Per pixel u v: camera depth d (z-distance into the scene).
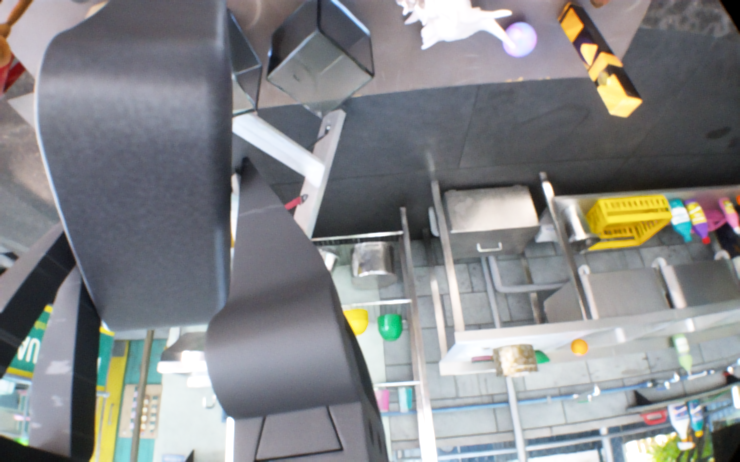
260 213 0.083
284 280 0.065
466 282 2.382
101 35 0.073
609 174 1.945
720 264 1.626
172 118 0.074
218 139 0.080
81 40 0.070
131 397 4.598
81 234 0.083
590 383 2.049
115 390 4.620
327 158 1.320
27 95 1.234
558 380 2.071
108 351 3.696
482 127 1.586
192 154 0.079
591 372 2.072
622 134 1.647
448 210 1.938
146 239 0.090
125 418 4.478
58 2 0.323
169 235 0.091
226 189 0.090
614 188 2.077
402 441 1.997
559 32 0.401
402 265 2.408
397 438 2.005
